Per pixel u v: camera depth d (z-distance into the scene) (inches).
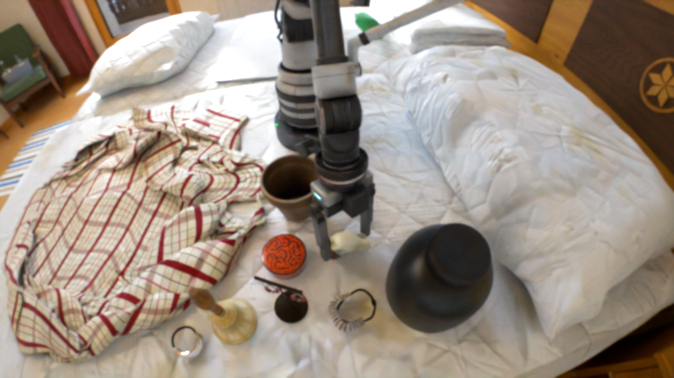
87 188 23.78
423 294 13.21
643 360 13.03
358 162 13.77
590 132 17.14
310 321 16.63
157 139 27.05
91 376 13.18
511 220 15.50
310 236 20.42
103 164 25.62
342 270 18.76
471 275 12.05
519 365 13.76
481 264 12.36
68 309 15.30
